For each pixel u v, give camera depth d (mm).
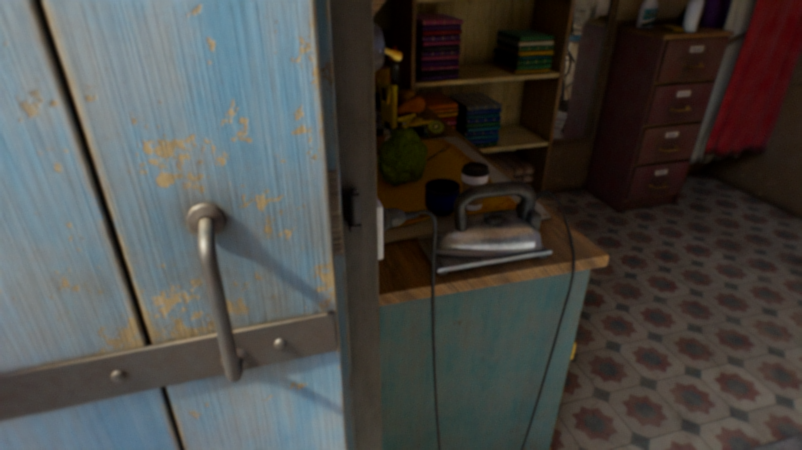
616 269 2479
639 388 1807
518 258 996
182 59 228
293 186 272
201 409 327
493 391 1155
